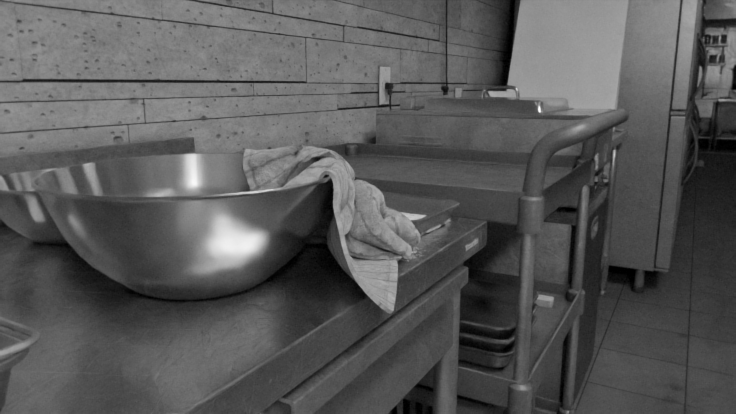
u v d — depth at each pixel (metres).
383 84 1.834
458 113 1.559
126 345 0.453
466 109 1.584
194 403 0.371
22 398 0.376
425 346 0.778
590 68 2.359
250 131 1.325
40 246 0.731
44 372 0.410
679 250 3.545
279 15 1.378
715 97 9.479
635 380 1.982
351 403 0.611
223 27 1.227
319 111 1.564
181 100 1.138
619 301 2.709
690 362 2.110
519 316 0.932
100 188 0.646
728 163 7.506
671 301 2.708
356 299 0.552
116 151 0.997
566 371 1.437
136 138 1.056
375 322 0.579
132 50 1.032
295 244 0.548
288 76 1.429
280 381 0.447
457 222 0.861
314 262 0.666
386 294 0.564
